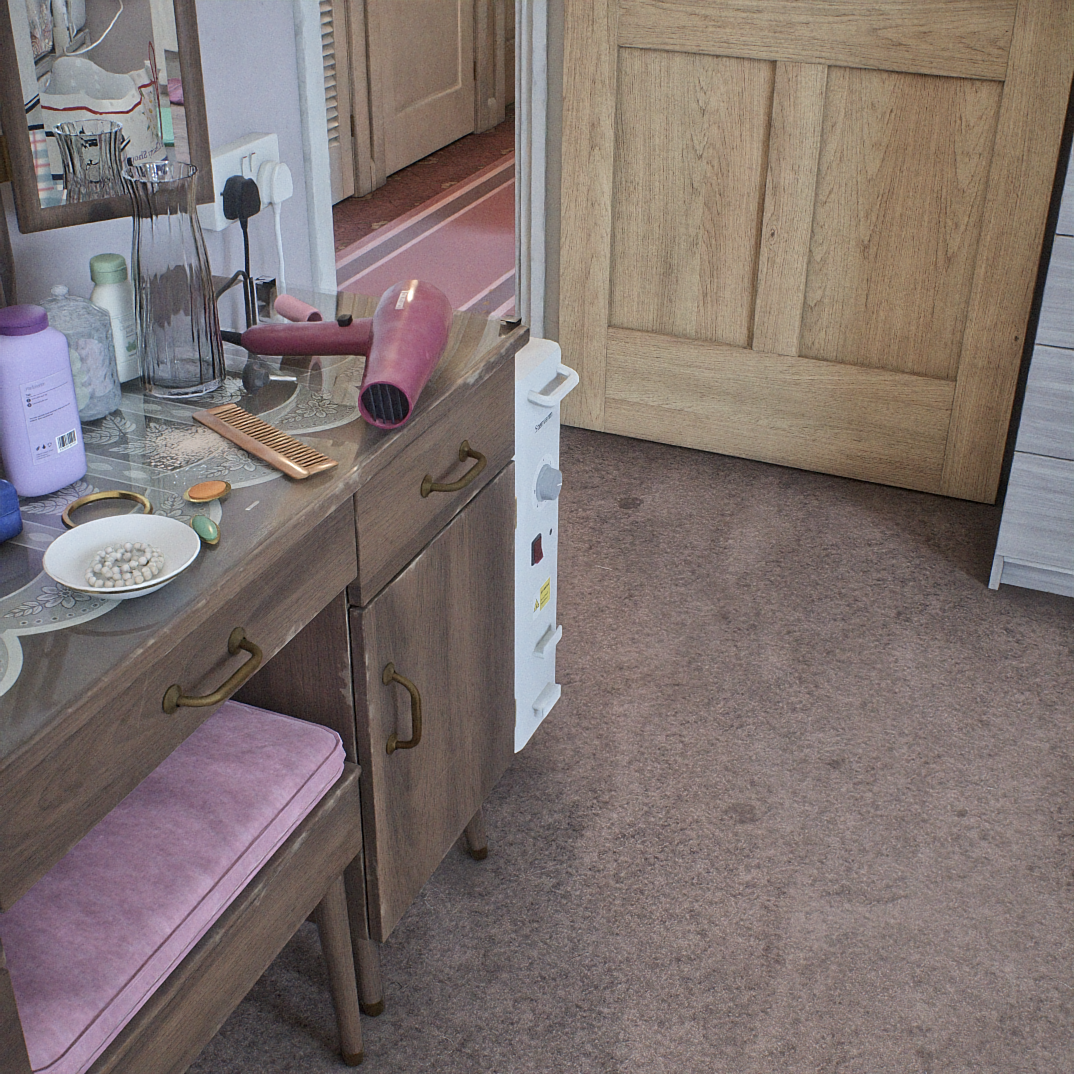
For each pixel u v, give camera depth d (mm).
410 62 4686
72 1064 1074
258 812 1293
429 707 1536
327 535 1249
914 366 2712
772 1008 1686
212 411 1332
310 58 1890
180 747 1361
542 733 2139
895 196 2585
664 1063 1616
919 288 2642
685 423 2940
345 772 1414
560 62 2748
